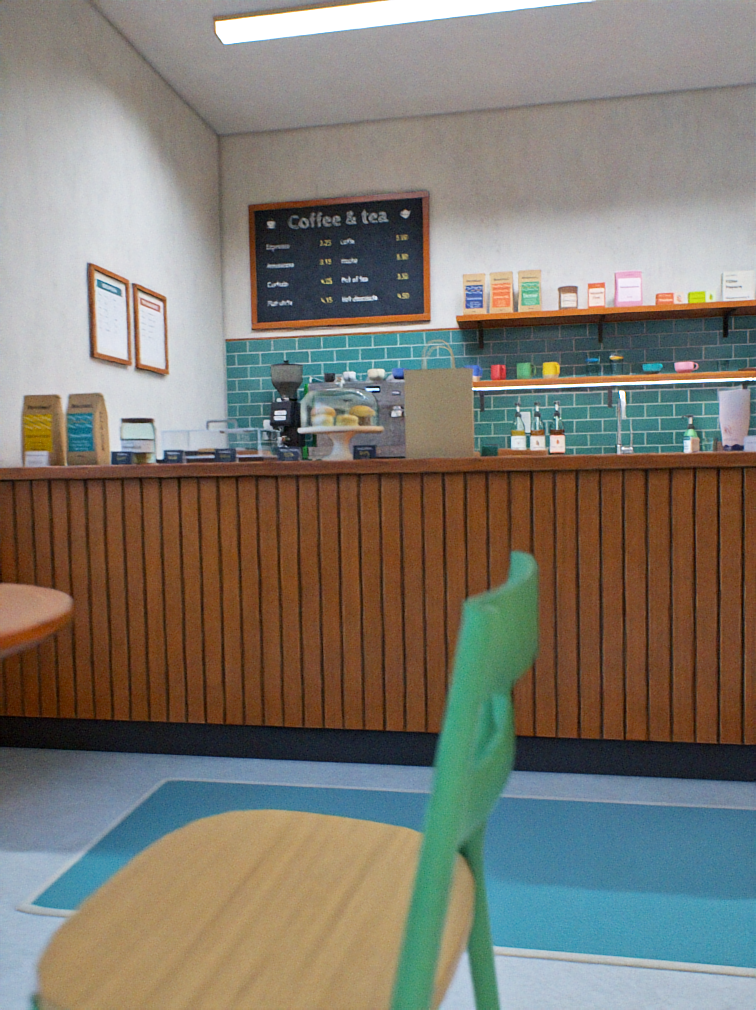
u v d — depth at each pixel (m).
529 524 2.282
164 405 3.979
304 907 0.824
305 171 4.646
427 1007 0.625
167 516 2.474
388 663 2.375
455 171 4.496
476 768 0.676
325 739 2.451
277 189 4.680
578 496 2.263
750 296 4.137
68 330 3.146
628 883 1.710
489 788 0.681
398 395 4.083
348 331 4.649
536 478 2.272
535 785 2.246
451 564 2.327
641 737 2.257
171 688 2.501
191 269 4.324
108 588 2.534
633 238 4.348
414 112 4.464
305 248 4.652
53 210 3.055
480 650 0.587
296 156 4.650
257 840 0.973
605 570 2.251
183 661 2.490
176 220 4.143
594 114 4.351
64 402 3.113
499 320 4.300
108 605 2.532
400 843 0.958
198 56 3.807
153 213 3.885
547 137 4.400
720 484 2.187
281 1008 0.671
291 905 0.828
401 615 2.361
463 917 0.800
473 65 3.948
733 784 2.225
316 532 2.393
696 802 2.114
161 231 3.969
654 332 4.345
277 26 3.433
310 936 0.773
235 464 2.380
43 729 2.619
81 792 2.263
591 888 1.693
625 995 1.360
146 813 2.106
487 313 4.505
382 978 0.708
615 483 2.235
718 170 4.255
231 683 2.465
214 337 4.634
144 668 2.513
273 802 2.159
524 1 3.284
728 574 2.194
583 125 4.364
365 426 2.510
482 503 2.302
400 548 2.352
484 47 3.778
